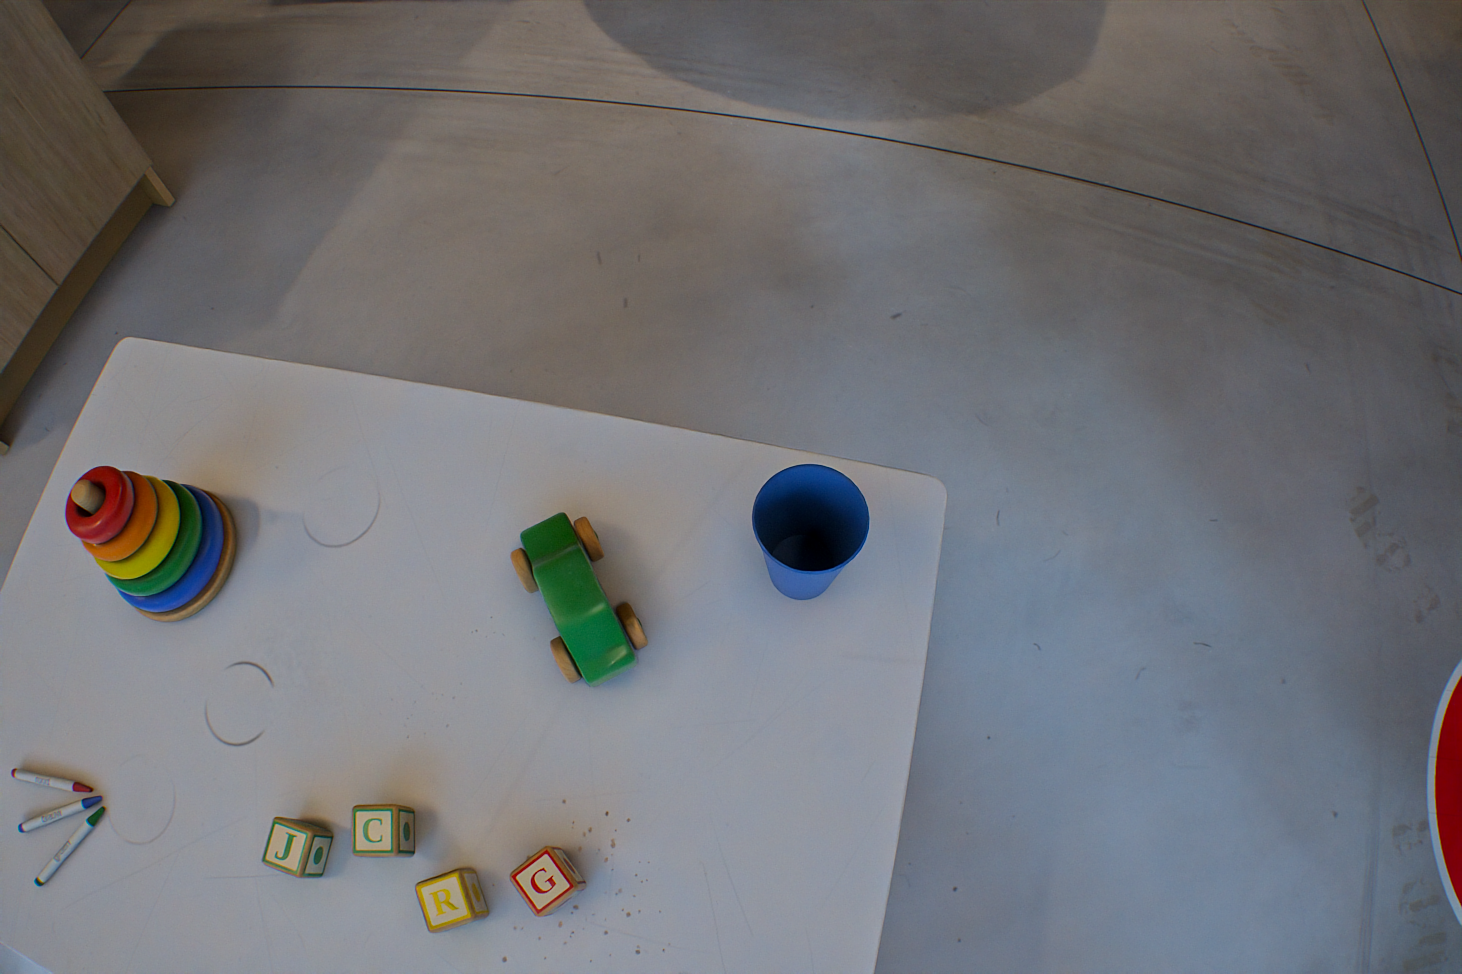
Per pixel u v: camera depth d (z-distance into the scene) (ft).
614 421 2.156
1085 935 3.091
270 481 2.102
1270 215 4.606
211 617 1.952
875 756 1.824
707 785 1.804
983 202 4.578
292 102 5.071
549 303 4.309
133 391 2.229
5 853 1.688
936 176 4.656
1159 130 4.875
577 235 4.490
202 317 4.349
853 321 4.244
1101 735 3.416
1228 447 3.958
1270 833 3.214
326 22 5.442
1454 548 3.721
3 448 4.000
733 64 5.061
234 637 1.932
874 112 4.873
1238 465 3.918
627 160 4.715
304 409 2.187
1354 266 4.466
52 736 1.818
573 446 2.130
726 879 1.724
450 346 4.215
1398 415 4.042
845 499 1.798
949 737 3.432
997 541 3.772
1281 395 4.083
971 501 3.850
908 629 1.937
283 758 1.817
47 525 2.057
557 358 4.172
